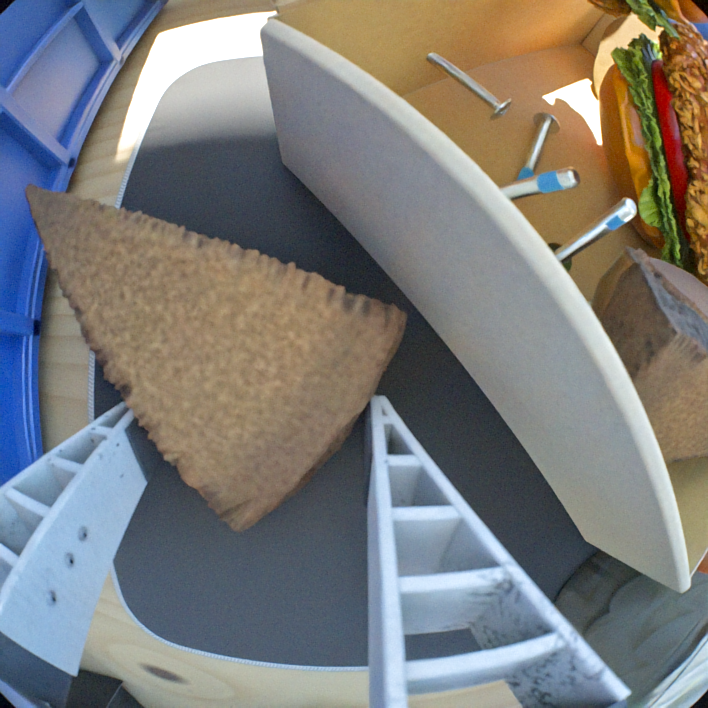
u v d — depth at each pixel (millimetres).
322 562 110
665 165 74
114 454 69
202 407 73
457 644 110
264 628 106
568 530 117
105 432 71
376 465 70
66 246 60
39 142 78
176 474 109
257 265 73
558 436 84
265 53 61
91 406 108
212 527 108
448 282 83
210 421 74
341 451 113
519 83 130
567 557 116
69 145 100
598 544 102
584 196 126
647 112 62
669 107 57
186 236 68
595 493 82
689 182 65
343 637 108
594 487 80
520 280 58
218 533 108
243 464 76
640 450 51
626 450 56
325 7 56
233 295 72
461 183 52
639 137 76
